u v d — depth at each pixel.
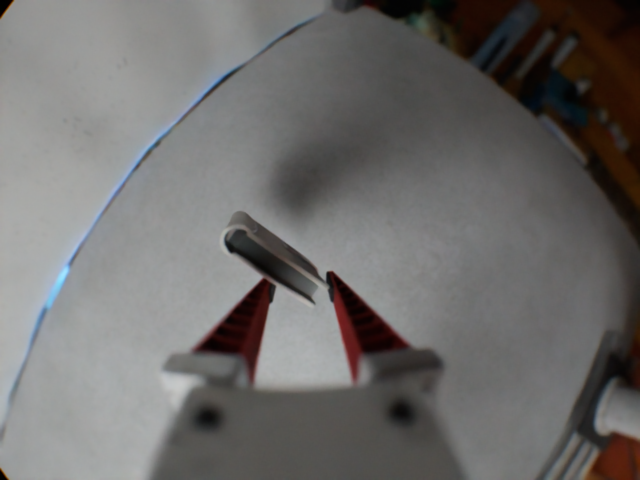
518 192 0.366
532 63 1.239
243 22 0.307
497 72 1.382
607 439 0.246
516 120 0.400
